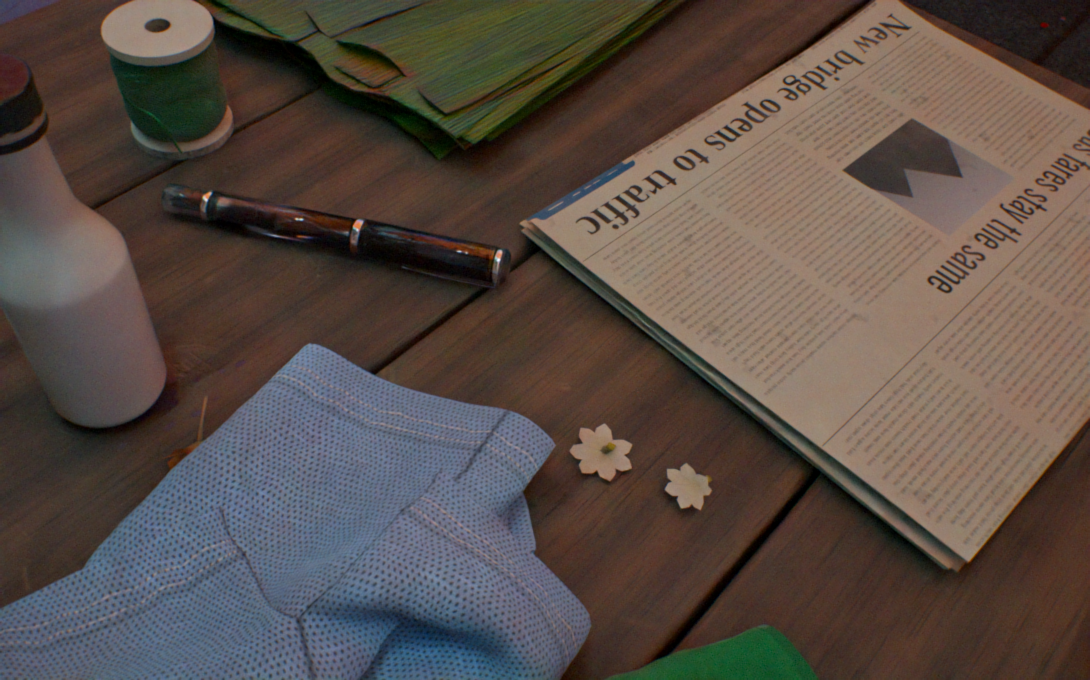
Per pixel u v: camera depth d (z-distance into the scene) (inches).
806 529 12.68
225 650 9.96
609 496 12.79
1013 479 12.89
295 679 9.71
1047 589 12.38
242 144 16.60
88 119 16.76
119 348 11.81
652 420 13.61
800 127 17.34
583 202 15.70
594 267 14.82
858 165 16.83
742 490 12.99
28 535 11.87
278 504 11.99
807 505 12.91
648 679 10.46
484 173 16.57
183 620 10.76
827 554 12.48
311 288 14.67
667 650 12.03
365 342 14.10
